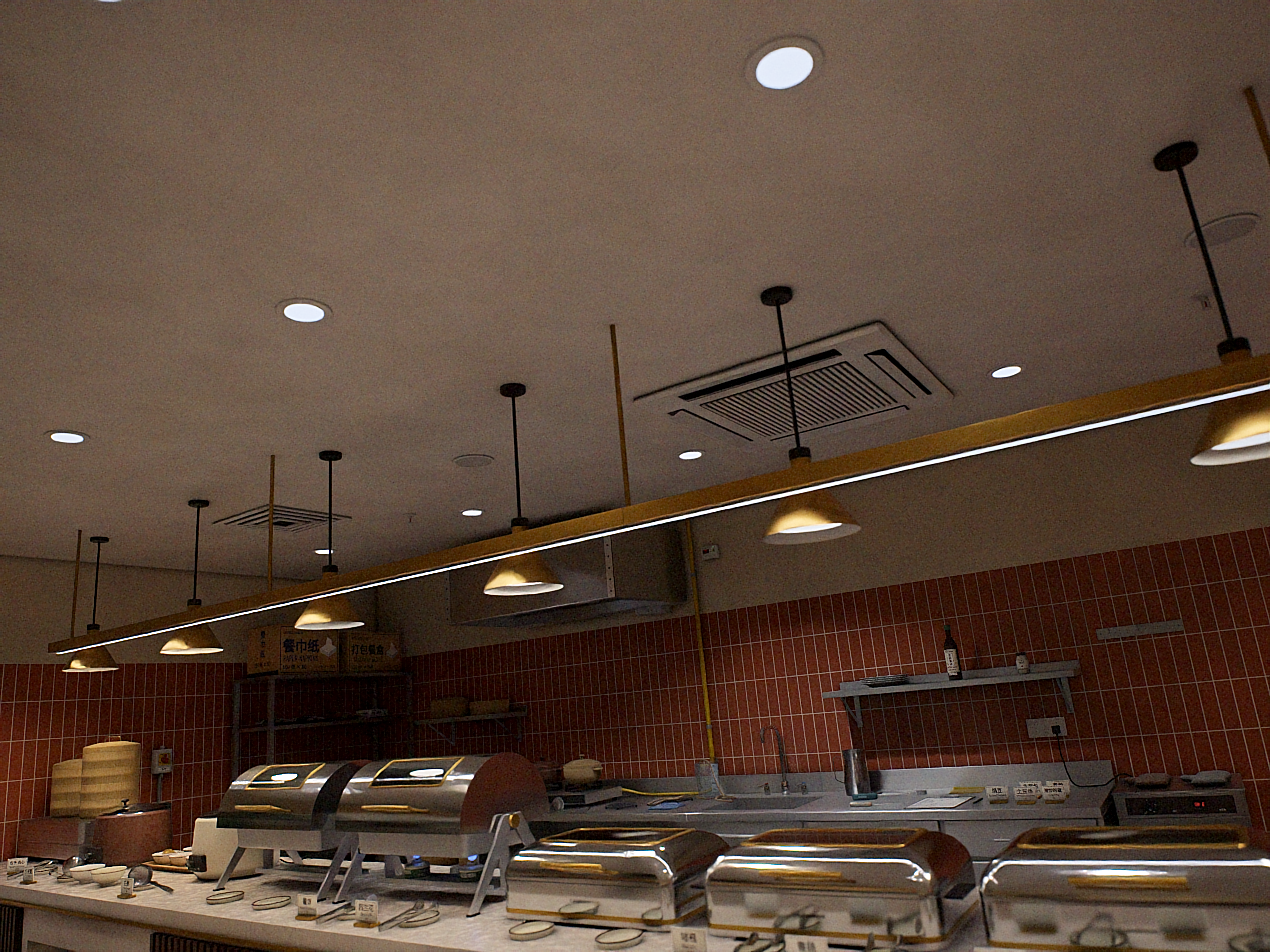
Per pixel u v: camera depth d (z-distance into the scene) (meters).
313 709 6.109
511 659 5.902
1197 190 2.027
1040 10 1.420
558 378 2.865
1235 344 1.718
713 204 1.923
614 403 3.154
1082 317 2.740
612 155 1.716
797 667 4.723
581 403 3.122
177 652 3.839
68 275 1.954
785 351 2.336
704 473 4.272
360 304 2.232
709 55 1.466
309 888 3.024
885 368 2.941
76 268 1.929
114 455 3.213
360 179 1.716
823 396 3.180
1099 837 1.732
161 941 2.798
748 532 5.035
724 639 5.006
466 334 2.469
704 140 1.695
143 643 5.211
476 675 6.061
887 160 1.812
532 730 5.694
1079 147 1.819
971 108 1.663
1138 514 3.906
